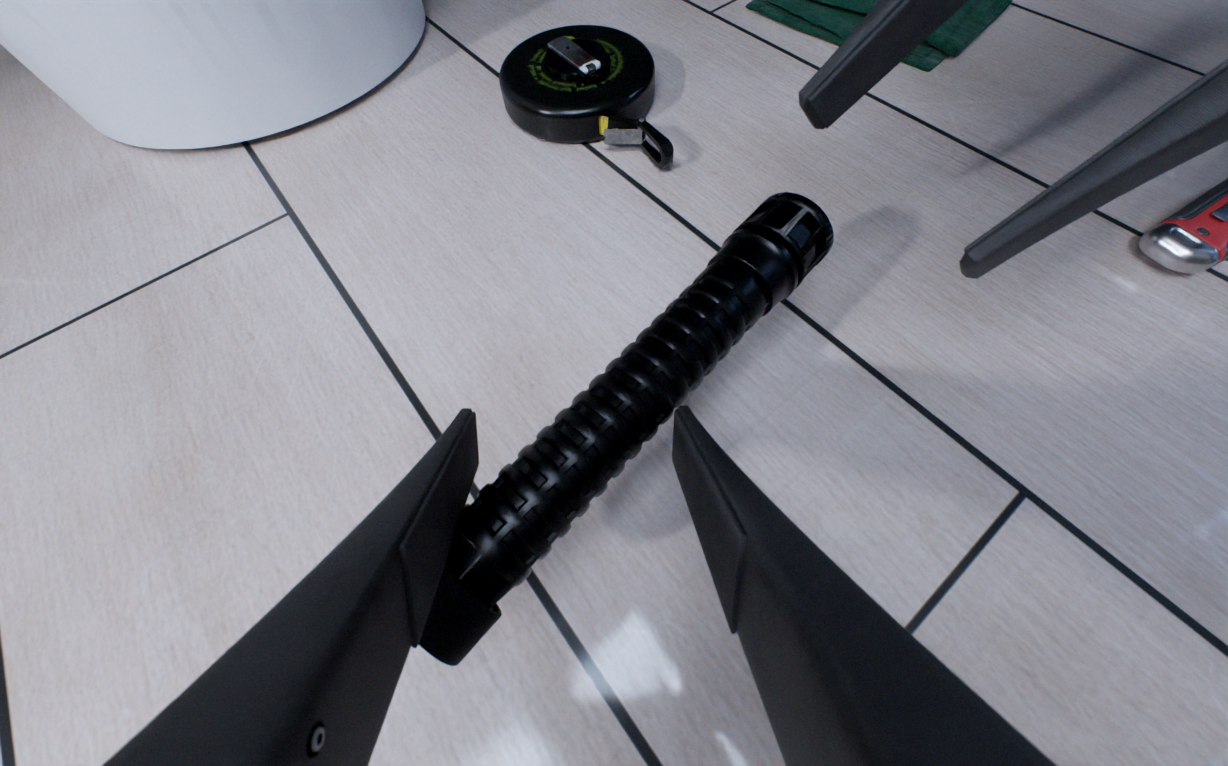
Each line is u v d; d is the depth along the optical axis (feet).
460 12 1.379
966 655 0.568
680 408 0.514
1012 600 0.593
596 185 0.996
